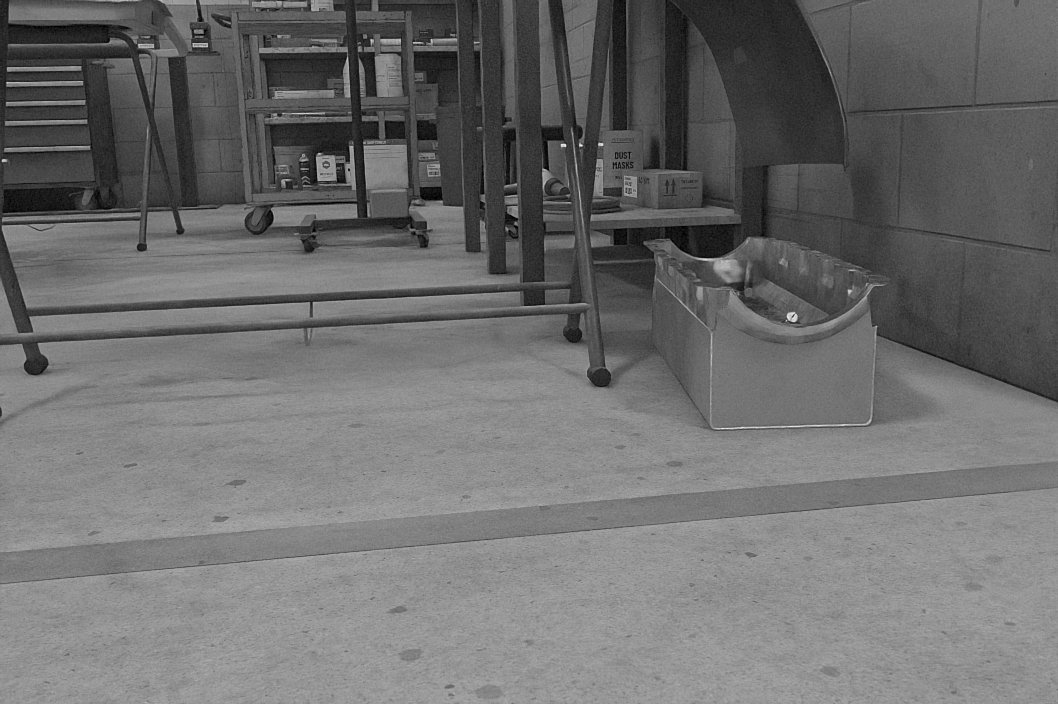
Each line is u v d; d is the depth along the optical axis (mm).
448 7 6364
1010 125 1447
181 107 5890
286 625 803
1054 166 1361
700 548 931
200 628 802
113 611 835
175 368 1737
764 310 1611
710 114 2648
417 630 790
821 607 811
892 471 1126
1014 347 1467
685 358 1467
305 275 2899
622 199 2803
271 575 897
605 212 2445
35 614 833
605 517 1010
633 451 1220
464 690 702
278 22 4009
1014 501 1027
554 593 847
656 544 943
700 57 2698
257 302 1720
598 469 1158
